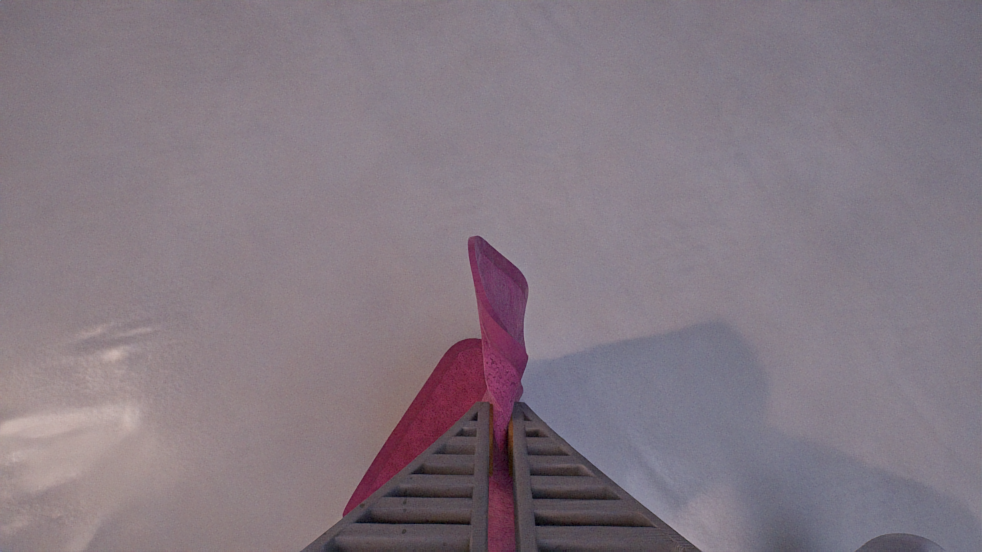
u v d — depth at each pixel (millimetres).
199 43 358
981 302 344
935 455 311
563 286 325
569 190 346
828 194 360
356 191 334
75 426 281
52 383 286
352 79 359
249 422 288
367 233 326
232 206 325
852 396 318
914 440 313
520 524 105
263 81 353
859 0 416
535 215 338
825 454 306
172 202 323
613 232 339
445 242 328
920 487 305
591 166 352
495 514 169
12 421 279
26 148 326
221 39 360
